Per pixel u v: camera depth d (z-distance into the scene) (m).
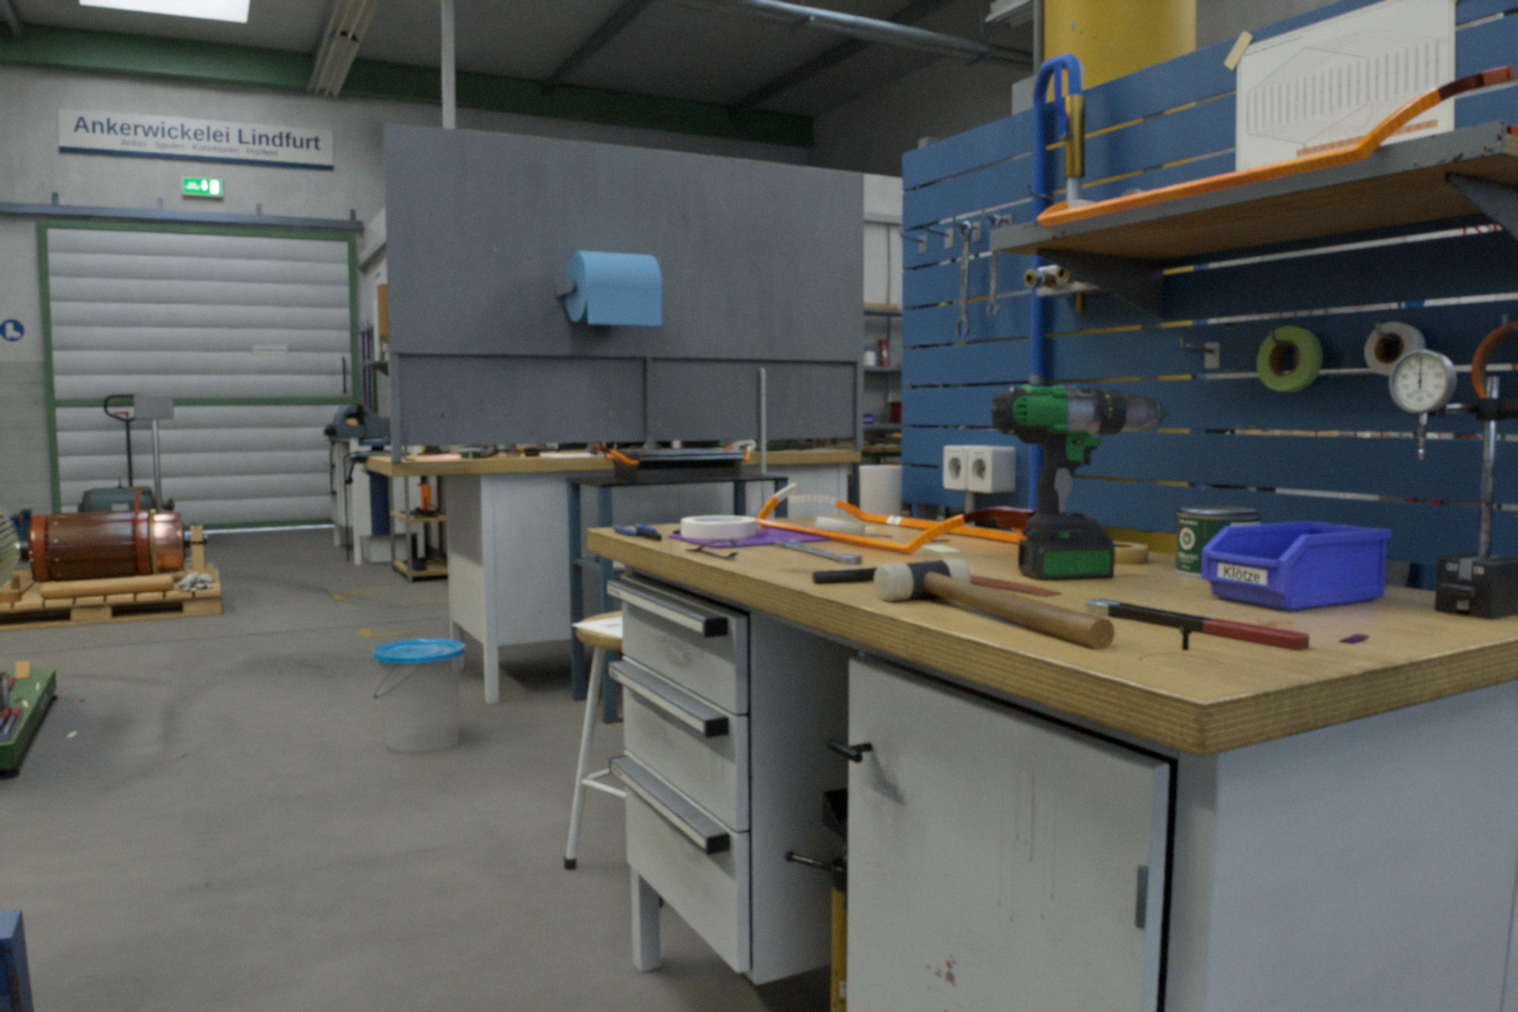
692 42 9.184
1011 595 1.004
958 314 1.949
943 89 9.636
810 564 1.416
